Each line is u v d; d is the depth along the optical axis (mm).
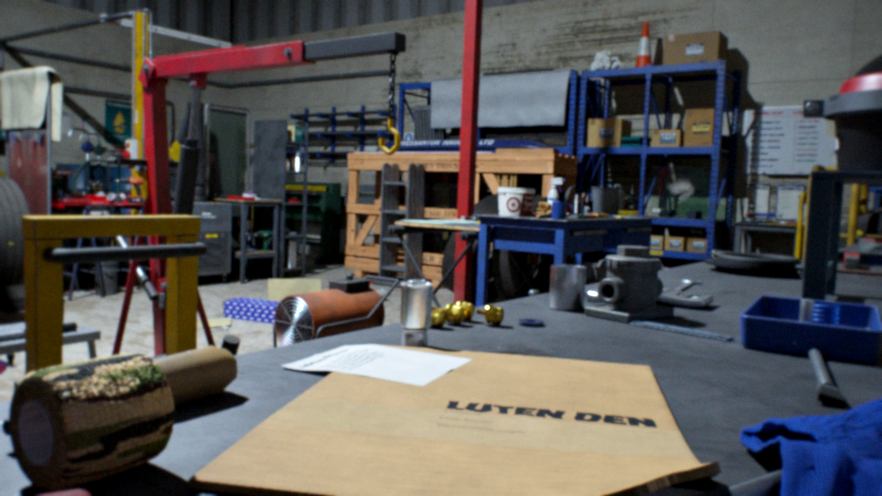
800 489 285
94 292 6340
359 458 326
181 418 385
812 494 282
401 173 7685
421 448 342
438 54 8845
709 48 6429
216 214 6979
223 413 396
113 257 1375
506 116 7530
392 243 7633
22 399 289
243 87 11058
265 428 358
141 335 4671
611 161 7572
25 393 288
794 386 504
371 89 9514
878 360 580
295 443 341
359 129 9672
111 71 9689
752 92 6723
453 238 6023
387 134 9172
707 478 274
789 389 496
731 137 6666
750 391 486
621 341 639
